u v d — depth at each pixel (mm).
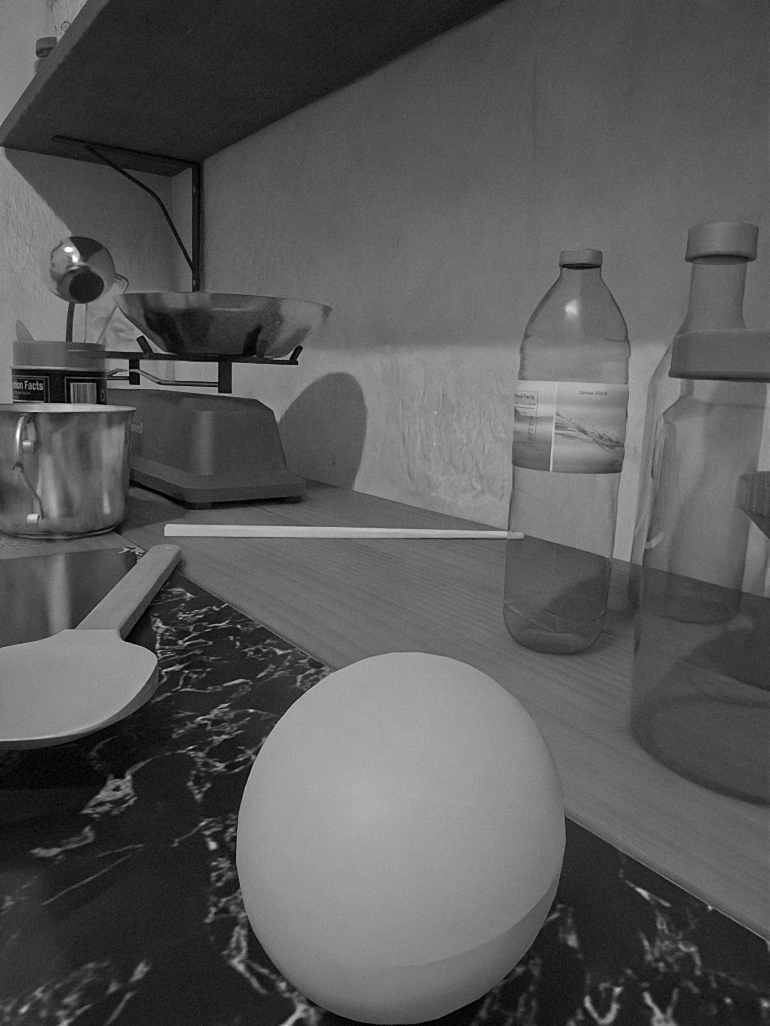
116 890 171
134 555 478
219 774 222
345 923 112
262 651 322
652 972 152
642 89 495
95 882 173
